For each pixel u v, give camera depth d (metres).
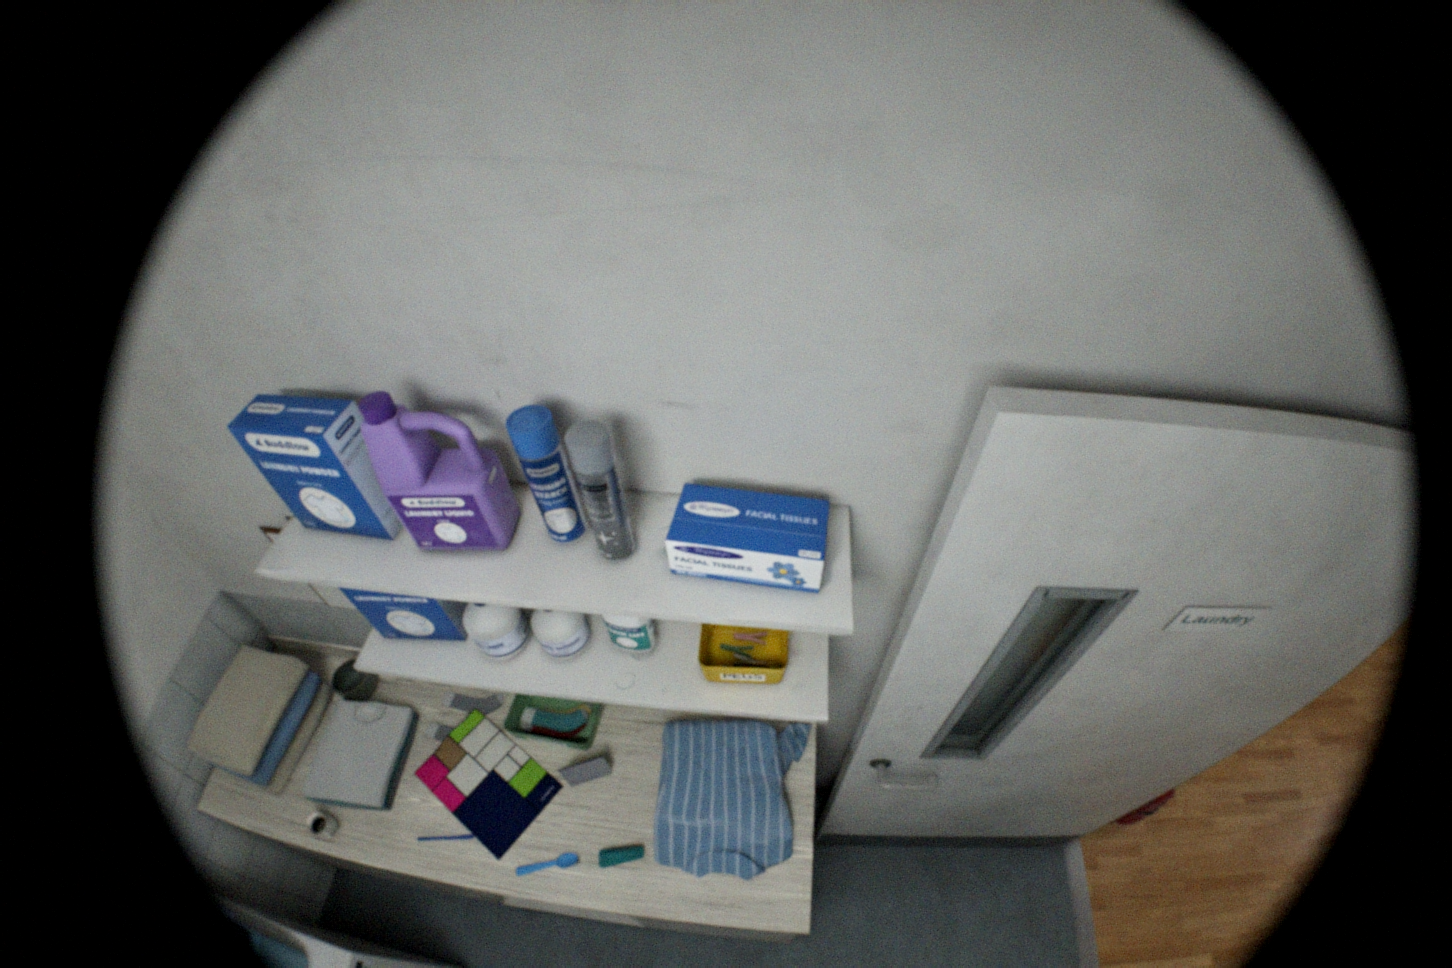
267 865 1.587
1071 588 0.803
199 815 1.332
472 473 0.807
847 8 0.477
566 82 0.541
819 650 1.171
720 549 0.813
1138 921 1.937
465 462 0.821
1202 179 0.543
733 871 1.324
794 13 0.484
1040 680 1.049
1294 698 1.082
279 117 0.559
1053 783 1.496
